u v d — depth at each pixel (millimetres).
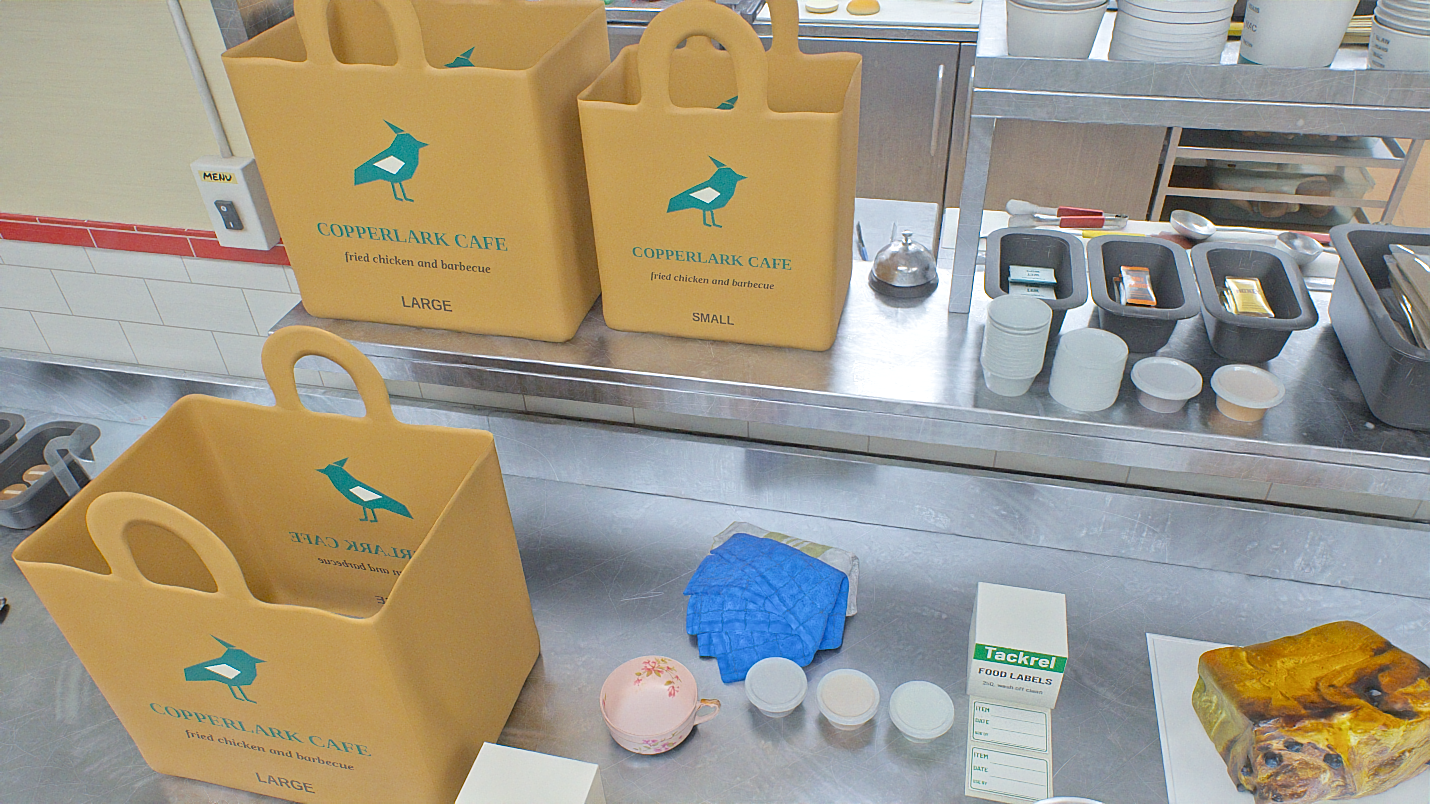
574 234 1114
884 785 979
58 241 1341
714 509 1301
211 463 1059
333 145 1048
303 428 1002
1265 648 989
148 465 972
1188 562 1187
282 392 977
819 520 1277
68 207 1310
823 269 1038
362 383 944
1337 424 971
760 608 1117
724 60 1108
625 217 1058
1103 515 1175
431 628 863
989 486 1189
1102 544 1201
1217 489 1157
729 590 1125
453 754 933
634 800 976
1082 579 1182
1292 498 1140
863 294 1196
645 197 1039
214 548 757
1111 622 1129
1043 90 942
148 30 1122
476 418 1320
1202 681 1008
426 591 846
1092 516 1180
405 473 1007
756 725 1038
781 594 1115
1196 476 1153
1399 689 919
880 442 1230
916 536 1248
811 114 942
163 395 1440
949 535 1248
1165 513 1152
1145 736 1011
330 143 1047
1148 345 1060
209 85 1147
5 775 1024
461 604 915
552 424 1295
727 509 1300
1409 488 950
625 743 1002
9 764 1034
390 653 797
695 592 1145
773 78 1107
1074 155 2990
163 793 1001
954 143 3053
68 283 1396
